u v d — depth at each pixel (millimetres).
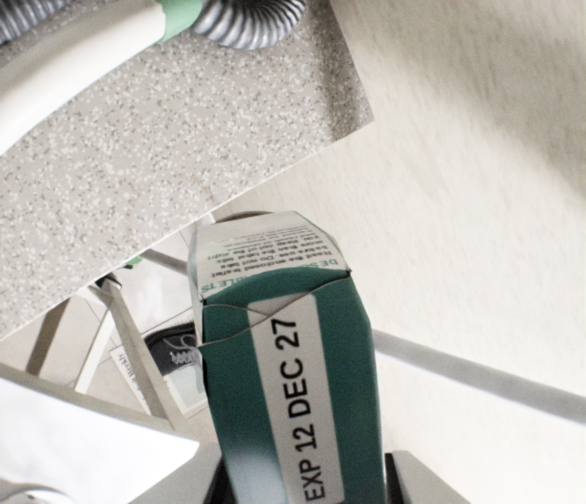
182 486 71
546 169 277
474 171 339
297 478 55
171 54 321
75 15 283
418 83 338
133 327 905
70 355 1215
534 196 298
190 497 68
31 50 215
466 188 357
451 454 662
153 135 329
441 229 414
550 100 246
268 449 53
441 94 324
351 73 387
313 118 381
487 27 255
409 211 443
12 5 237
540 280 333
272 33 318
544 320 349
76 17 284
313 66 371
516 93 266
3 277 300
